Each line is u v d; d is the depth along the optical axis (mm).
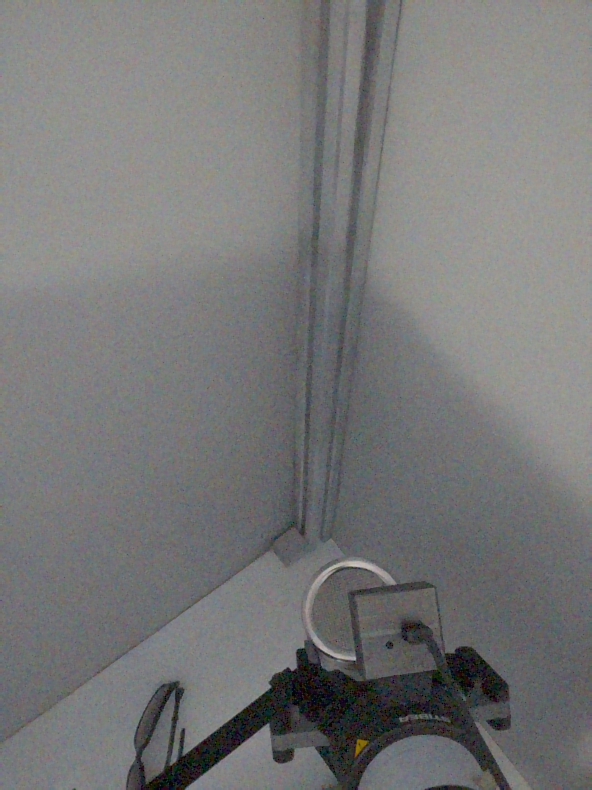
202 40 356
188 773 861
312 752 871
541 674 667
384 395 621
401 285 508
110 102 350
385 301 537
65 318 435
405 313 524
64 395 485
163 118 375
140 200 405
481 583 666
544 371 433
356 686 506
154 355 513
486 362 476
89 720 883
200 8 343
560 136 335
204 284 491
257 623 929
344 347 603
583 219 350
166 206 420
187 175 412
